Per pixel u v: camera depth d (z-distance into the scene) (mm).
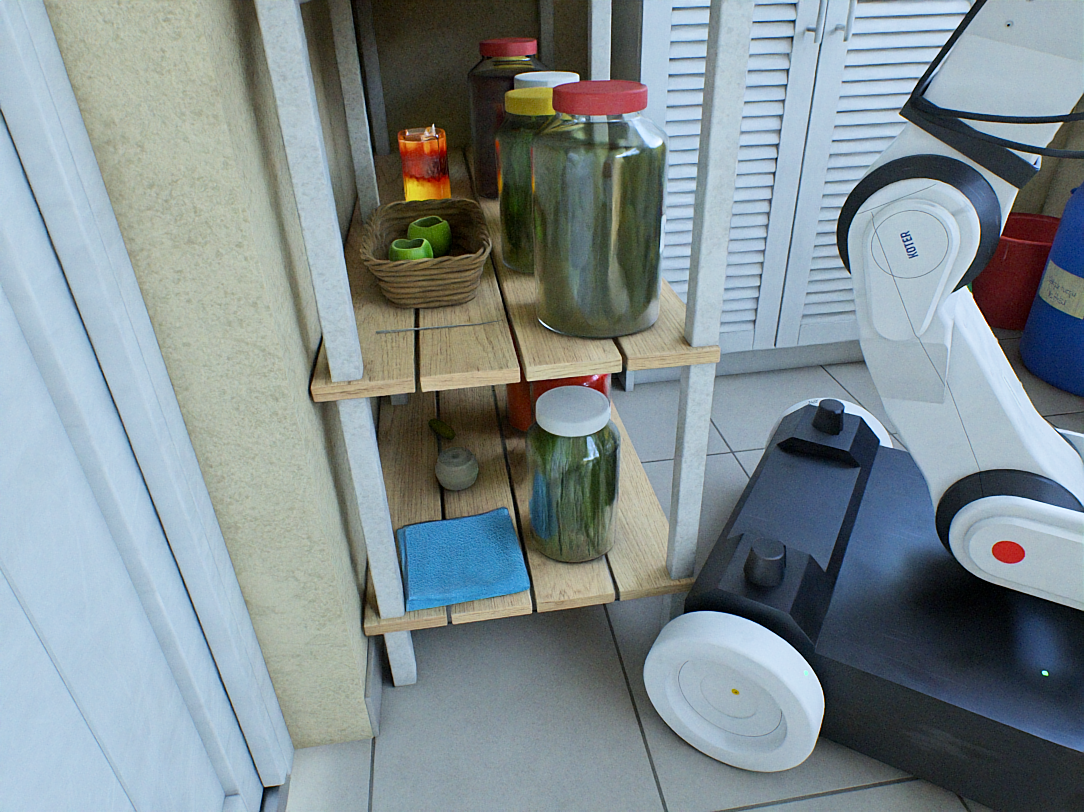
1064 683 754
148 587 613
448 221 1050
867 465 1061
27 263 475
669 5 1223
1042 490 750
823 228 1479
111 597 571
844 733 829
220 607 691
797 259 1502
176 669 665
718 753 859
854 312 1600
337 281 678
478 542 1007
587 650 1016
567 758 878
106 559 569
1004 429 757
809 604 820
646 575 958
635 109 705
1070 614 832
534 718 926
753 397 1591
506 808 828
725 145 670
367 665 913
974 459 787
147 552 606
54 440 514
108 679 553
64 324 512
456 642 1034
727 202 698
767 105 1341
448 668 996
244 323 613
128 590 600
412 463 1189
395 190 1357
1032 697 741
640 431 1487
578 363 754
